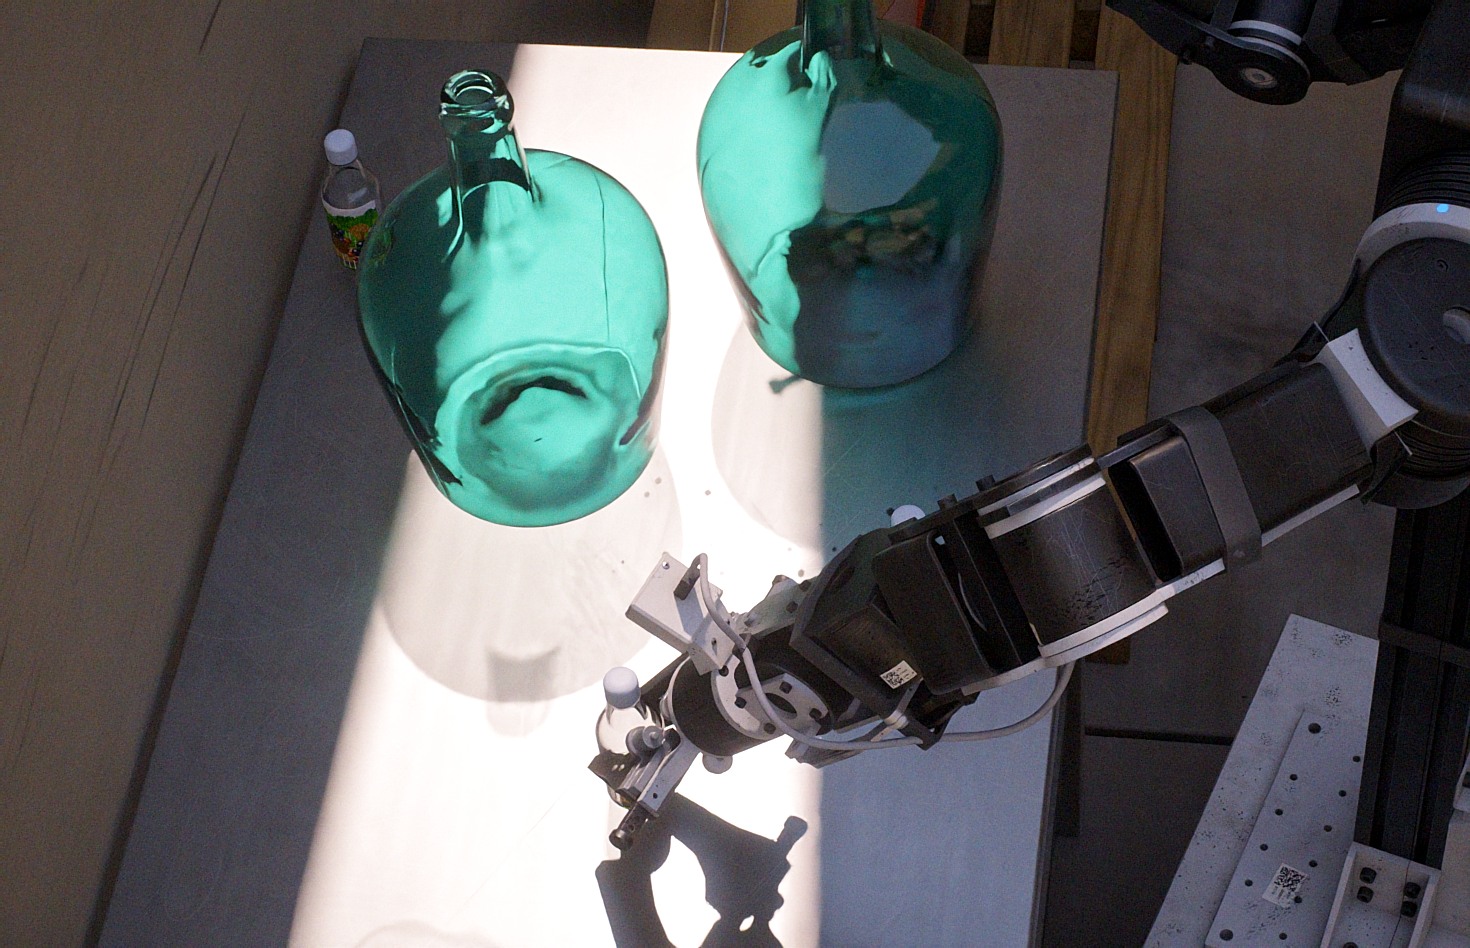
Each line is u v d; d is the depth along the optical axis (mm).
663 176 2104
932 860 1777
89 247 1742
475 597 1909
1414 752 2005
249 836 1819
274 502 1964
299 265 2081
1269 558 2932
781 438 1965
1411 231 1551
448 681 1874
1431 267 1518
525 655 1881
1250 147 3241
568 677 1870
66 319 1715
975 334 2003
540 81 2166
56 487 1717
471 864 1797
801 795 1809
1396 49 1800
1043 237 2048
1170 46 1869
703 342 2016
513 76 2171
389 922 1778
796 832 1795
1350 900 2148
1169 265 3154
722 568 1909
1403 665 1957
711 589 1638
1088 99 2118
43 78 1658
